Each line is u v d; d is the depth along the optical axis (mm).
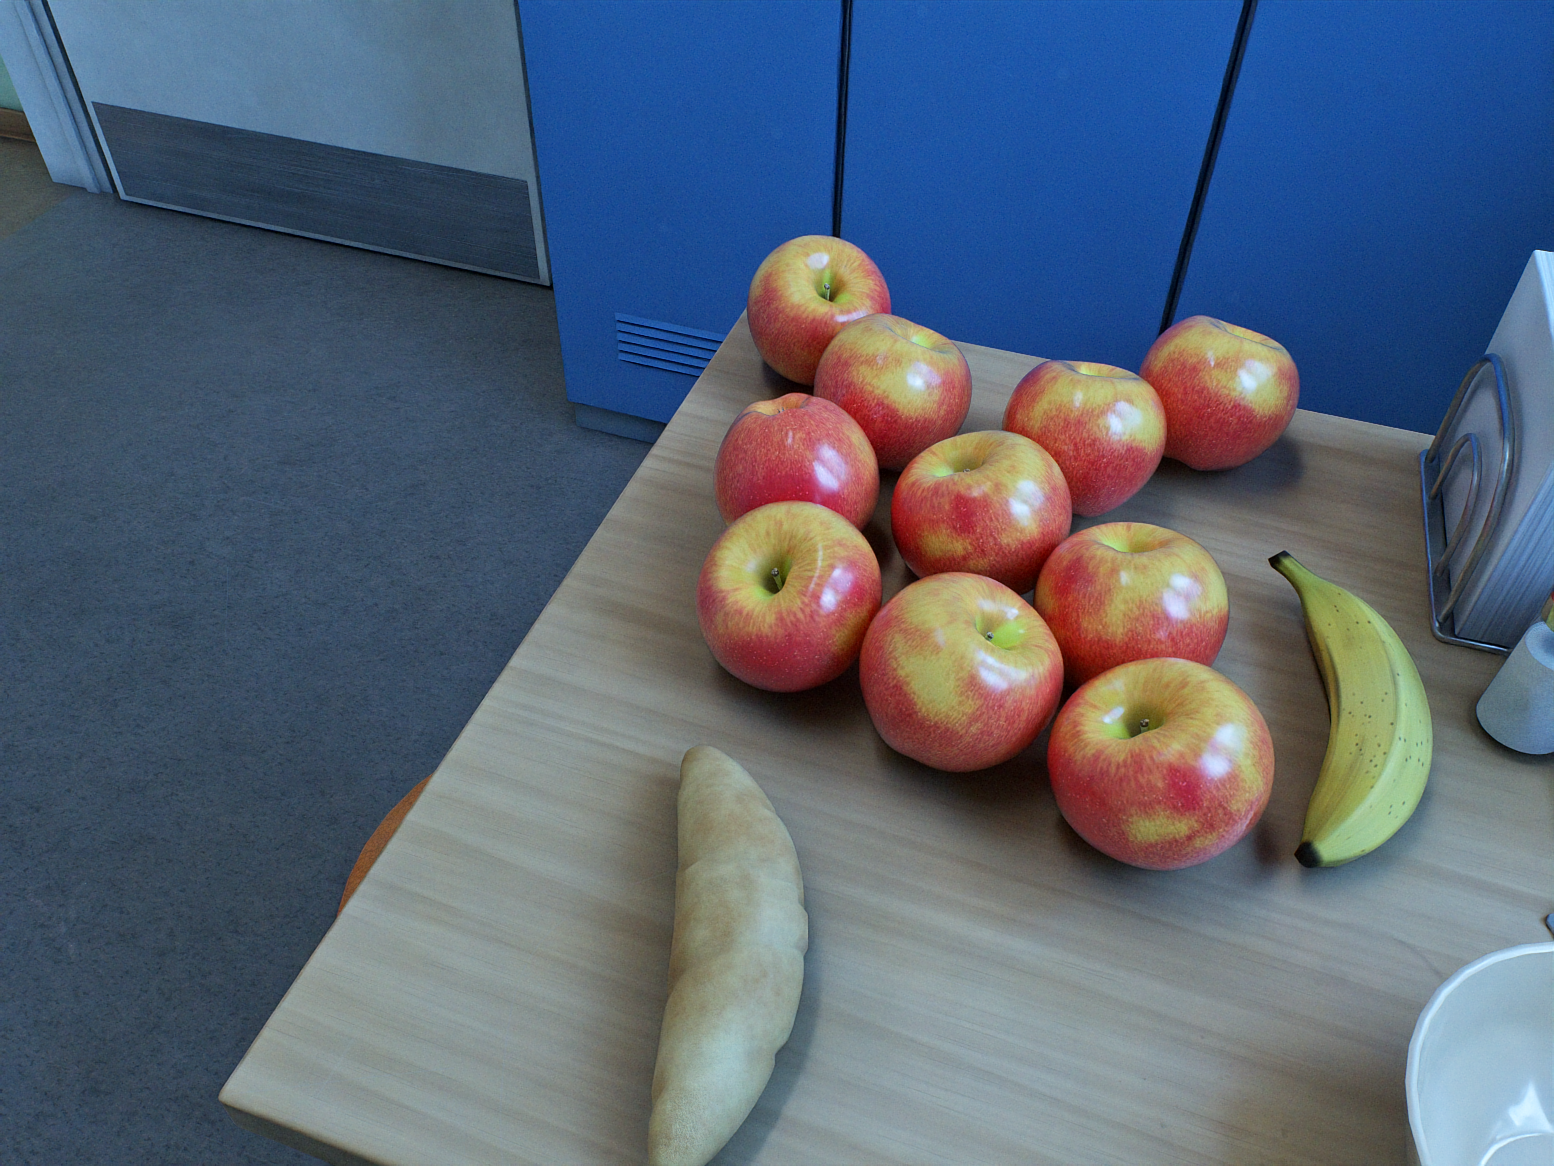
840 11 1371
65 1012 1273
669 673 594
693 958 450
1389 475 699
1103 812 478
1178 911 506
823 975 486
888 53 1382
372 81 2060
